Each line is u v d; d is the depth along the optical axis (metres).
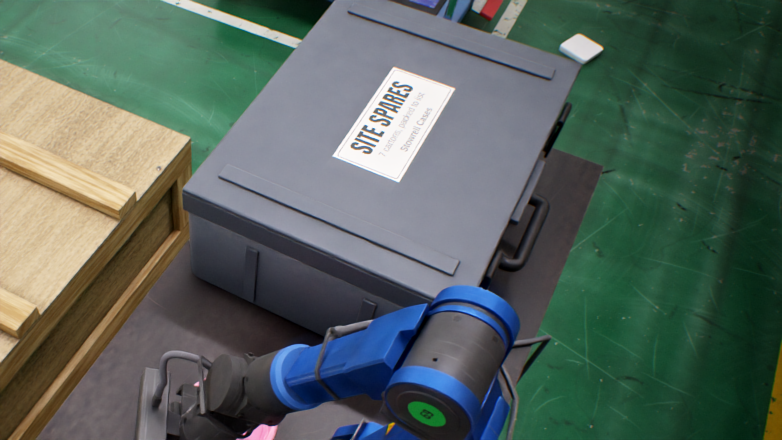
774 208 2.113
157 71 2.436
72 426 0.916
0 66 1.640
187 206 0.910
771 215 2.099
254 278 0.948
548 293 1.026
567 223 1.095
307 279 0.896
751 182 2.168
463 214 0.865
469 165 0.909
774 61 2.467
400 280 0.813
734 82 2.409
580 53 2.457
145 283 1.646
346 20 1.066
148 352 0.974
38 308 1.288
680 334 1.882
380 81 0.993
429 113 0.959
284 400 0.620
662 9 2.622
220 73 2.431
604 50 2.498
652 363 1.835
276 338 0.986
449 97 0.976
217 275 0.998
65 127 1.535
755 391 1.793
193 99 2.362
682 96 2.372
